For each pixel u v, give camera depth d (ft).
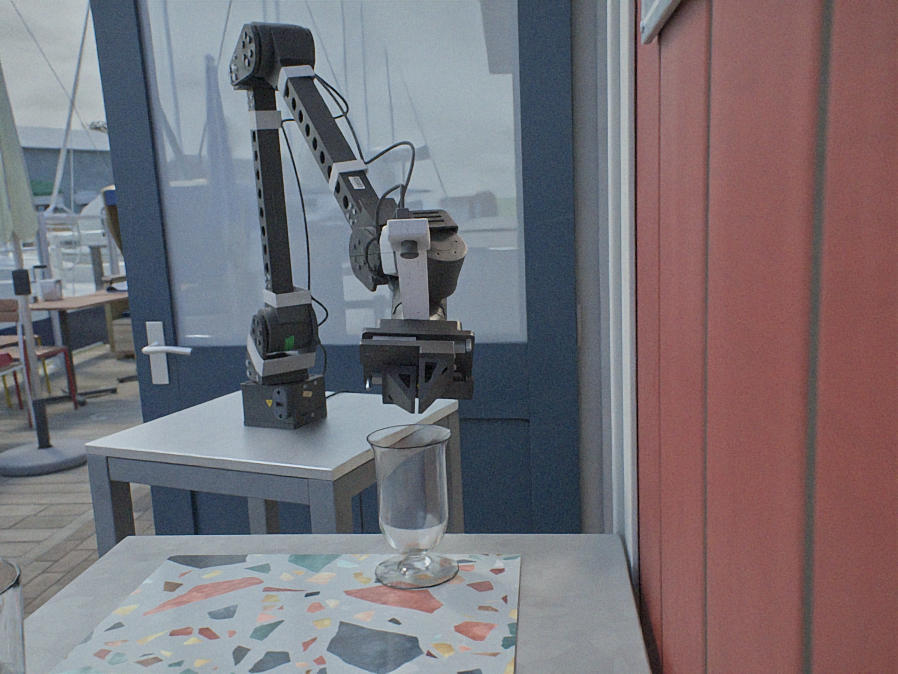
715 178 1.147
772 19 0.857
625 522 2.449
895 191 0.567
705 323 1.263
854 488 0.657
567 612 2.026
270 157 3.997
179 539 2.598
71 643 2.012
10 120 14.381
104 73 6.271
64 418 18.775
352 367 6.293
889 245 0.579
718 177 1.127
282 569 2.326
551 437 6.064
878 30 0.593
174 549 2.524
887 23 0.578
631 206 2.123
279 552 2.458
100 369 24.508
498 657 1.832
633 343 2.186
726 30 1.066
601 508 6.252
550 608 2.049
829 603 0.728
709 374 1.223
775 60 0.848
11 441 17.076
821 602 0.749
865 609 0.645
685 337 1.422
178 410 6.675
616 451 2.444
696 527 1.374
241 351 6.463
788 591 0.852
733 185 1.040
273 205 4.031
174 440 4.085
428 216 2.743
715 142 1.142
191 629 2.026
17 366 17.257
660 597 1.883
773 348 0.876
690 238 1.350
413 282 2.607
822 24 0.719
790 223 0.806
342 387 6.341
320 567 2.326
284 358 4.142
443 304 2.807
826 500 0.724
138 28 6.169
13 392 21.879
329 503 3.550
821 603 0.749
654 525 1.938
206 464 3.804
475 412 6.153
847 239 0.657
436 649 1.876
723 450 1.141
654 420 1.877
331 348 6.301
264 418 4.237
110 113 6.321
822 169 0.723
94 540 11.665
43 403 15.291
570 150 5.661
